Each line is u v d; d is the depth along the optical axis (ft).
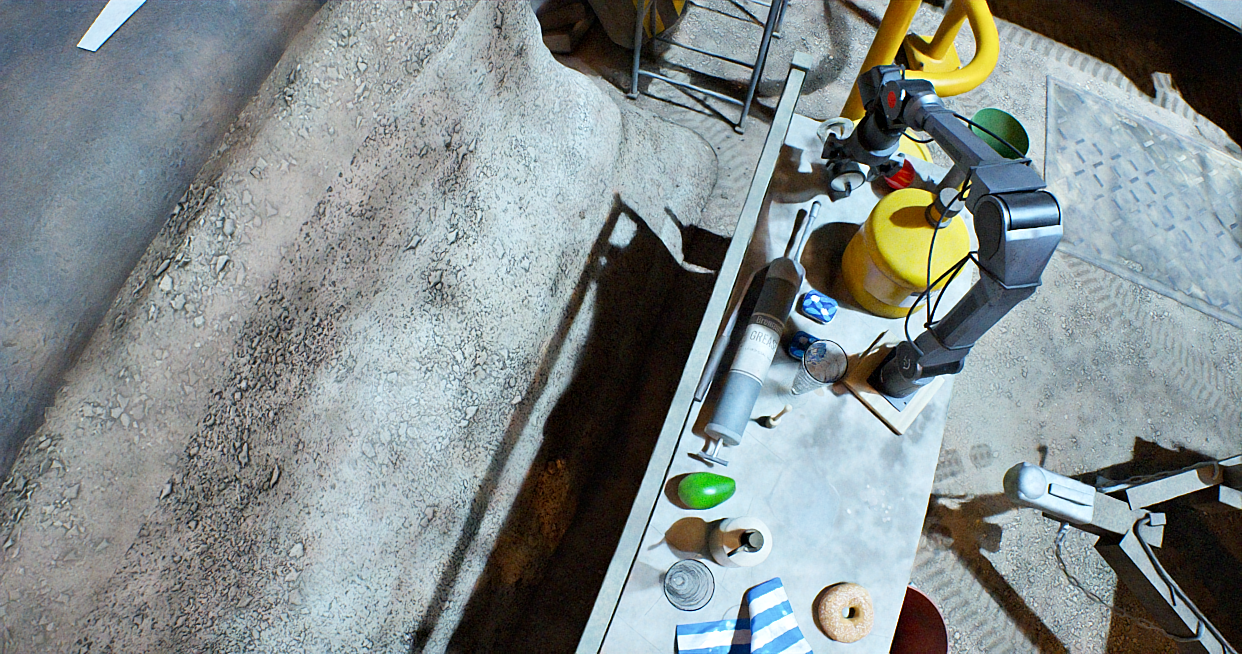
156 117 1.854
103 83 1.833
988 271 2.118
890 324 3.366
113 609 2.287
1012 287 2.075
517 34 3.926
